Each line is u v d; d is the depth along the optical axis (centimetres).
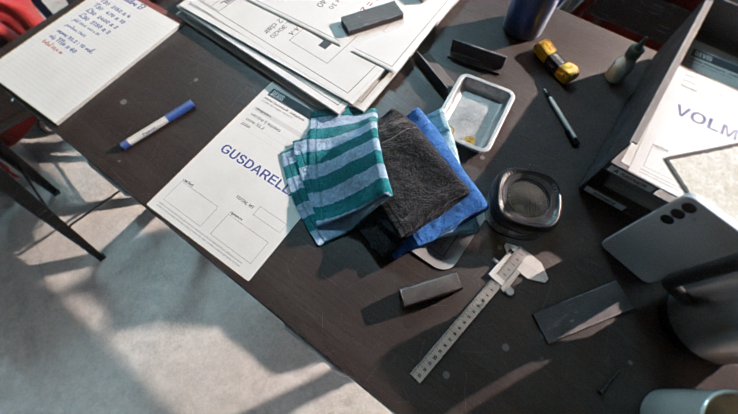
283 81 66.0
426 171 52.9
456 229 52.4
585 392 45.8
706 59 59.0
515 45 70.0
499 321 49.4
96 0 75.2
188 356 136.4
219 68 68.3
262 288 51.5
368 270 52.4
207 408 129.4
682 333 46.0
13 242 155.4
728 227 37.5
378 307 50.3
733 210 48.1
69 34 71.3
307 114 63.7
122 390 132.0
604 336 48.5
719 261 36.3
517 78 66.6
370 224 52.9
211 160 60.1
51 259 152.2
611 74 64.8
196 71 68.0
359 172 53.5
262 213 56.1
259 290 51.4
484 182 58.0
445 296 50.8
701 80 57.2
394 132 55.9
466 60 68.0
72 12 73.8
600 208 56.0
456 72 67.3
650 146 52.4
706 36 61.0
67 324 141.5
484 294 50.6
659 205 54.0
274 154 60.4
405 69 67.7
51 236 156.3
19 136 135.9
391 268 52.5
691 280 39.7
